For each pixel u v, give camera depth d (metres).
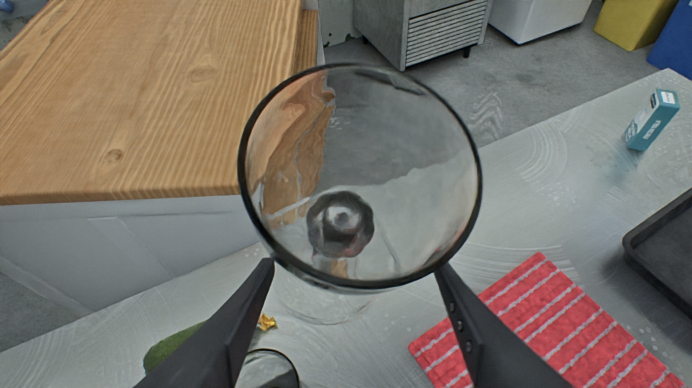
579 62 2.237
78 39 0.828
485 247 0.602
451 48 2.125
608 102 0.806
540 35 2.333
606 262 0.581
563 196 0.659
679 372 0.485
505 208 0.647
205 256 0.764
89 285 0.850
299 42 1.393
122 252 0.740
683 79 0.846
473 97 2.069
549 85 2.114
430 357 0.500
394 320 0.536
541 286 0.556
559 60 2.255
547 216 0.635
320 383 0.489
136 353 0.518
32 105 0.692
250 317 0.112
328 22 2.300
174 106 0.679
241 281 0.579
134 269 0.798
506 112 1.987
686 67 2.046
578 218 0.631
